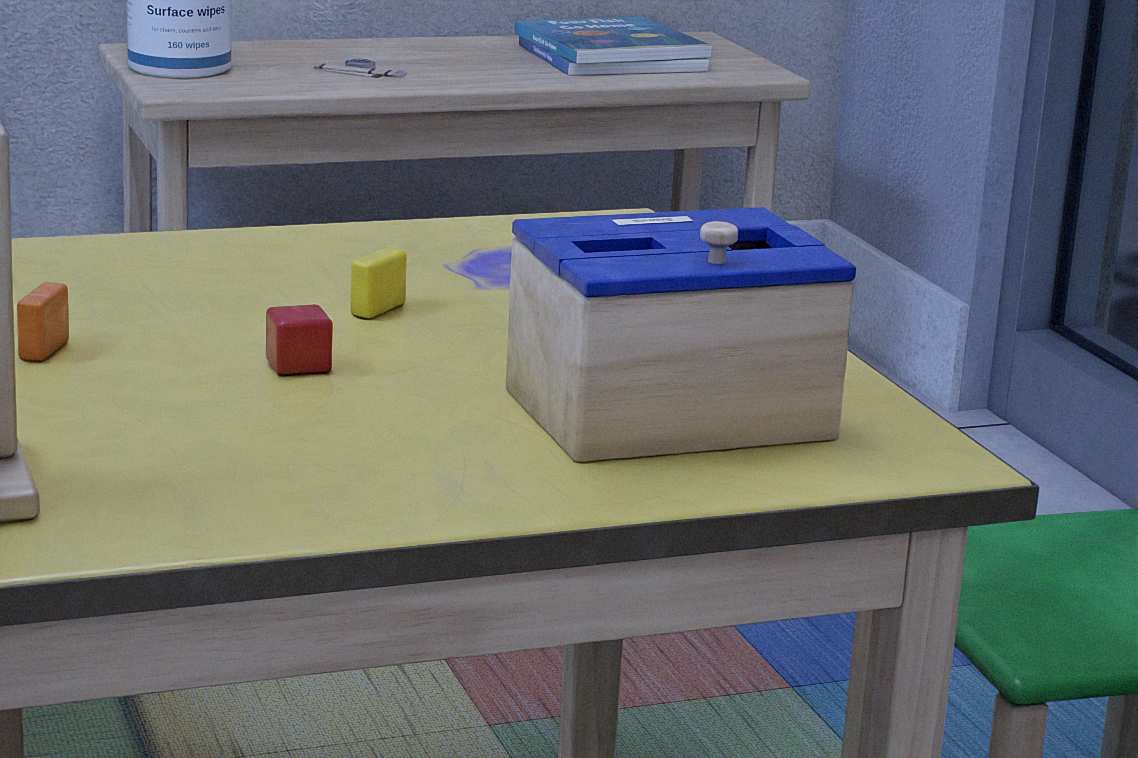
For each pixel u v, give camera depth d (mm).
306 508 1254
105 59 2708
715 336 1339
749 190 2830
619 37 2794
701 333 1335
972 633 1660
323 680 2146
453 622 1273
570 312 1326
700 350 1339
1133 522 1868
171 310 1560
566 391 1341
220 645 1228
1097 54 2777
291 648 1243
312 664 1251
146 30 2588
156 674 1221
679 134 2760
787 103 3163
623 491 1300
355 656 1258
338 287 1627
